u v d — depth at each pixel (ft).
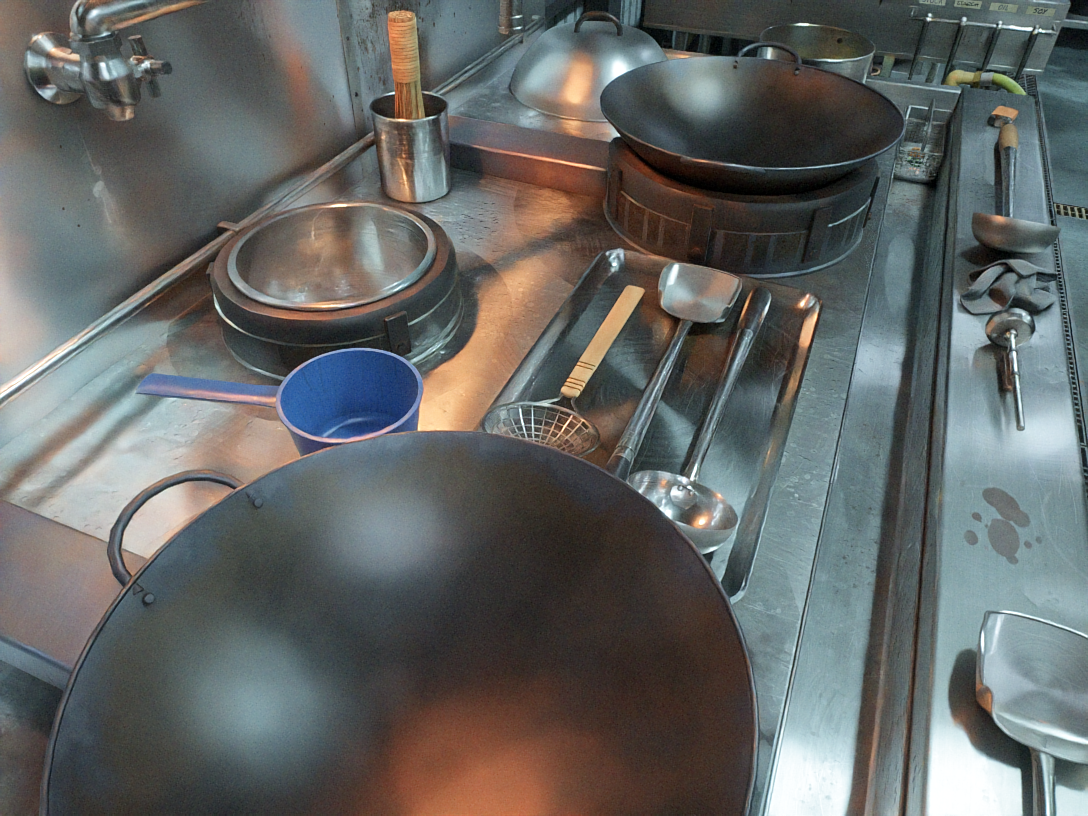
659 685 1.774
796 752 2.315
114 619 1.713
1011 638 2.046
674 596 1.848
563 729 1.833
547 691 1.908
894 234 4.620
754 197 3.551
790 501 2.691
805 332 3.376
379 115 3.933
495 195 4.306
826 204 3.563
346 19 3.933
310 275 3.720
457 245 3.903
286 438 2.865
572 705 1.863
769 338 3.379
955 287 3.462
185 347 3.250
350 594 2.043
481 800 1.755
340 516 2.080
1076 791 1.841
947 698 2.016
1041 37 6.334
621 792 1.653
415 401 2.578
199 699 1.766
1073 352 7.436
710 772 1.547
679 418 2.987
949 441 2.729
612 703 1.818
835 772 2.272
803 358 3.183
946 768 1.882
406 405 2.825
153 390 2.634
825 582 2.768
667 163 3.564
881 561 2.837
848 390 3.140
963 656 2.106
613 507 2.000
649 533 1.933
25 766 1.974
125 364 3.159
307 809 1.708
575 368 3.087
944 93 5.305
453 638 2.028
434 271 3.175
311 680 1.916
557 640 1.970
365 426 2.913
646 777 1.645
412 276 3.121
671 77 4.356
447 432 2.122
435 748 1.856
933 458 2.796
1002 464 2.645
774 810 2.193
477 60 5.158
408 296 3.046
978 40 6.511
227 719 1.776
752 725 1.534
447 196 4.285
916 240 4.568
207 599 1.877
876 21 6.713
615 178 3.890
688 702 1.698
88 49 2.428
